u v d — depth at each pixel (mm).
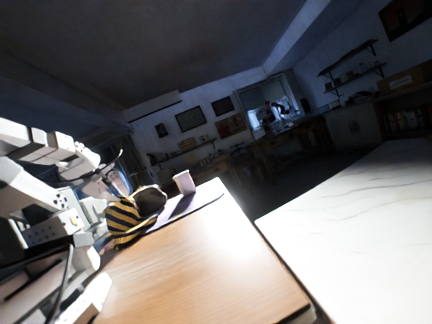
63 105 1228
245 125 2915
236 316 73
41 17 654
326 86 2305
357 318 145
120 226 268
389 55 1390
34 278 92
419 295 135
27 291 84
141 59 1406
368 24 1434
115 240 234
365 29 1493
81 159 219
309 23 1607
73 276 130
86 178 237
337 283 202
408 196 271
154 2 910
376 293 158
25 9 595
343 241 270
